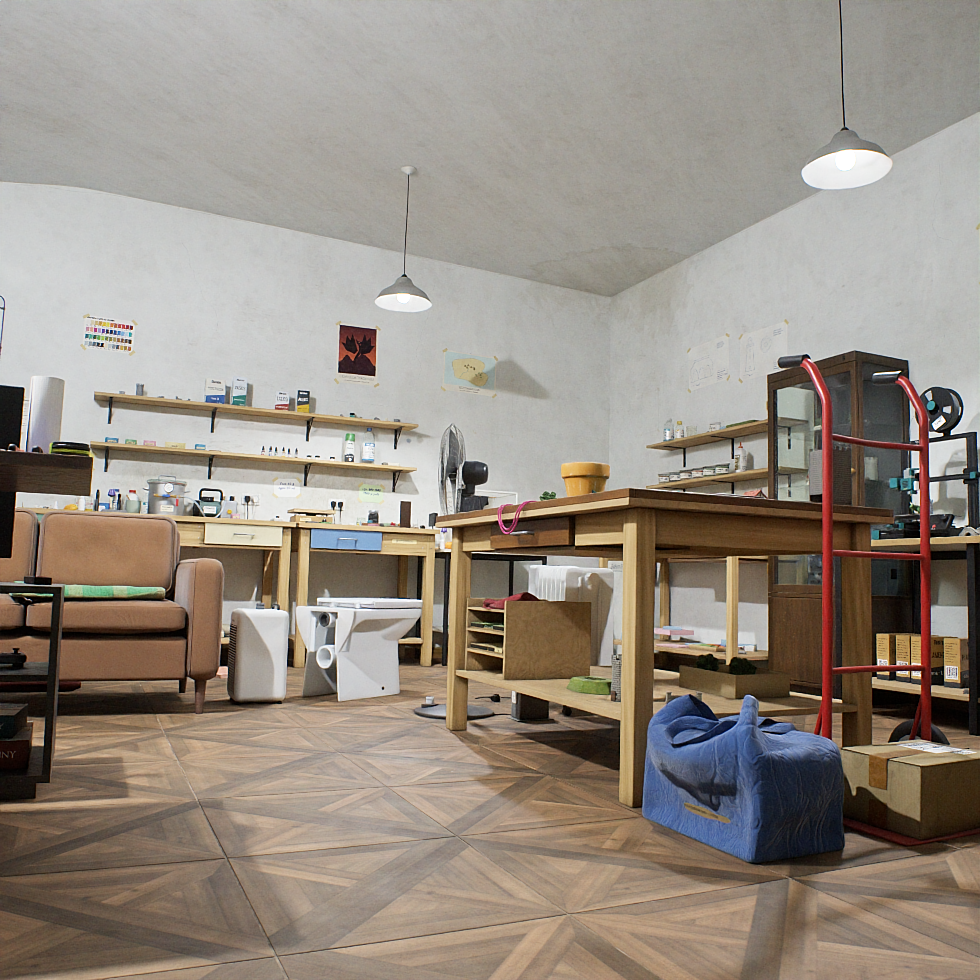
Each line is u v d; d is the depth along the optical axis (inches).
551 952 50.64
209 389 219.51
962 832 76.37
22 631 130.65
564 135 180.41
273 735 117.83
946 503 163.78
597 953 50.63
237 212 226.51
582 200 210.25
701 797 73.65
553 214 218.99
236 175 205.39
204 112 177.44
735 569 184.60
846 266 189.97
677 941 52.57
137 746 106.90
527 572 258.24
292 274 235.61
